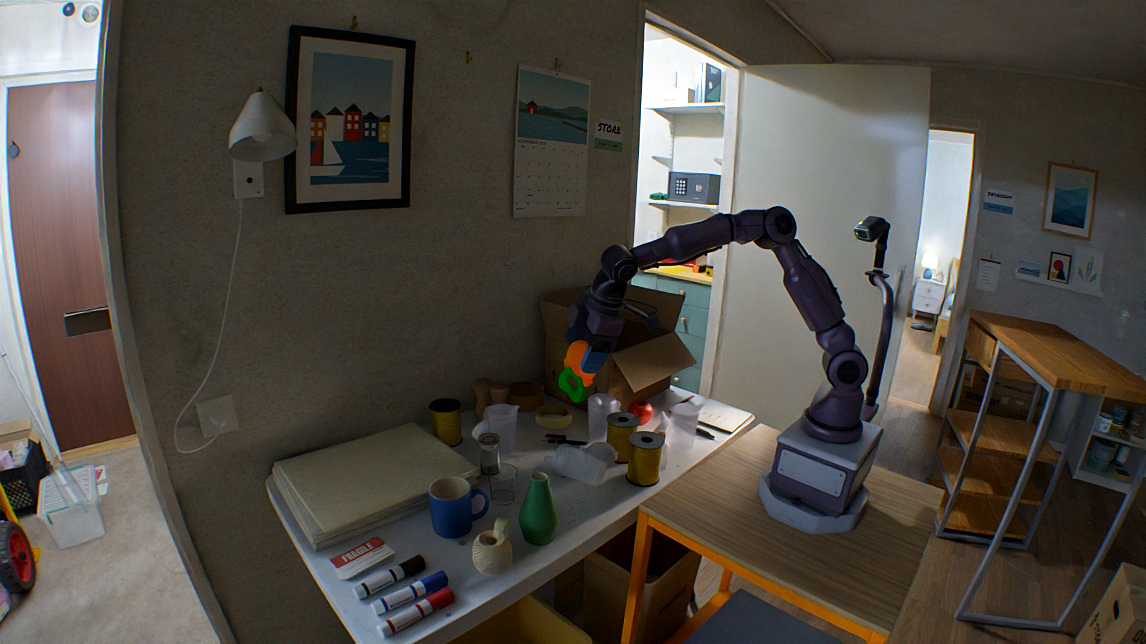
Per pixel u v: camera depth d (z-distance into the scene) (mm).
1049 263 2371
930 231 5933
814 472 851
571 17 1371
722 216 818
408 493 938
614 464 1164
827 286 846
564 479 1093
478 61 1188
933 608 1426
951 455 2054
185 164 755
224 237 848
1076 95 2037
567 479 1094
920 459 2505
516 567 810
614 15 1499
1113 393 997
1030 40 1821
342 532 822
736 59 2124
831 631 1406
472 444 1219
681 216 3465
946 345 3034
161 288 769
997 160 2524
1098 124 1975
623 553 1543
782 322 2332
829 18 2384
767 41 2343
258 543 1001
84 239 1846
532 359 1577
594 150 1577
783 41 2493
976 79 2494
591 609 1395
